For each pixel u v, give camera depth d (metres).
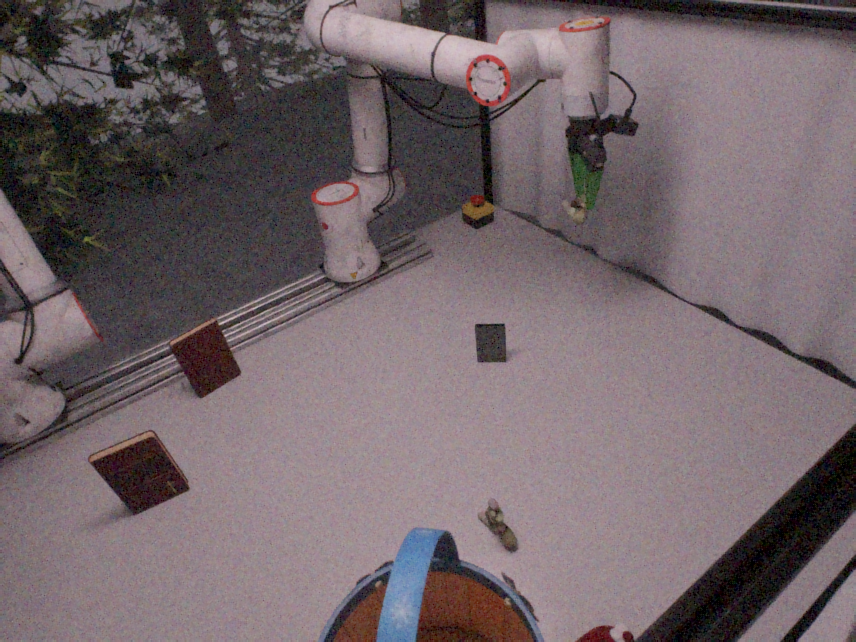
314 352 1.240
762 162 0.960
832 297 0.960
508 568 0.806
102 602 0.841
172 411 1.149
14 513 0.993
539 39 0.885
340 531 0.886
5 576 0.896
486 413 1.040
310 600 0.805
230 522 0.924
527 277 1.362
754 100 0.922
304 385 1.161
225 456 1.037
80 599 0.849
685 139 1.061
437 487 0.928
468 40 0.874
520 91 1.396
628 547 0.808
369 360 1.197
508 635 0.666
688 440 0.938
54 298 1.036
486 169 1.594
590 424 0.990
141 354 1.252
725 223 1.070
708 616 0.194
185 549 0.895
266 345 1.281
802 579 0.743
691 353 1.094
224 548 0.888
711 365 1.063
